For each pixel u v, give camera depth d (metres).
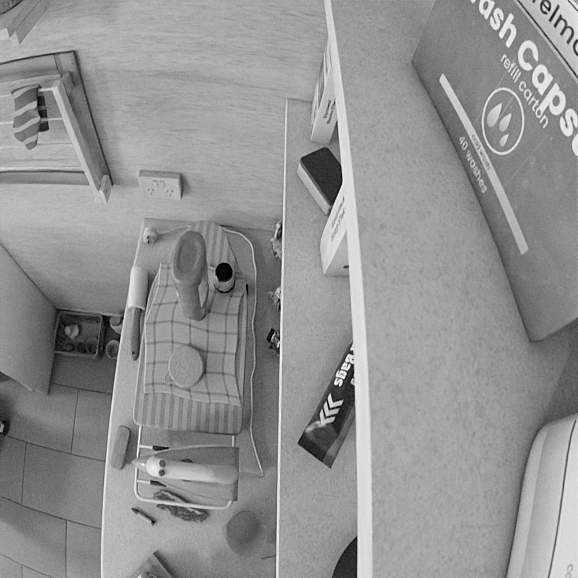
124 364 0.837
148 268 0.944
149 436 0.787
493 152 0.200
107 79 0.596
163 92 0.641
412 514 0.141
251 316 0.950
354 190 0.203
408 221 0.202
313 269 0.526
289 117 0.640
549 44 0.135
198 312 0.713
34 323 1.397
